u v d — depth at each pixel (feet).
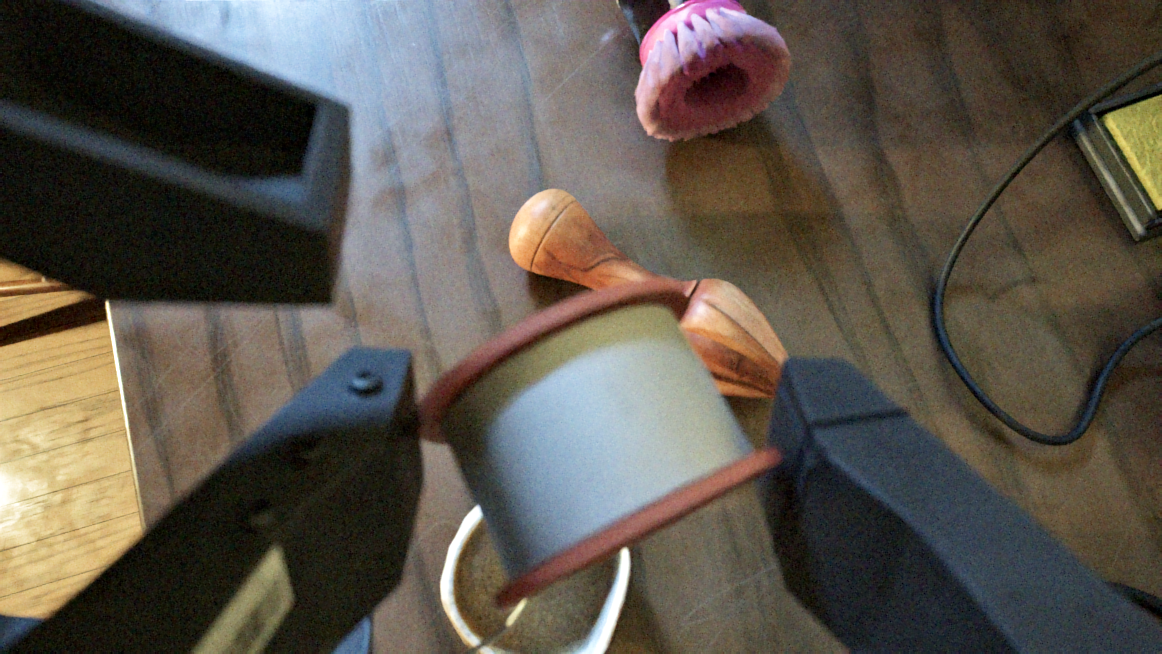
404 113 1.262
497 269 1.200
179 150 0.273
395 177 1.230
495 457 0.314
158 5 1.284
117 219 0.207
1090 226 1.297
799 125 1.310
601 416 0.301
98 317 3.557
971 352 1.220
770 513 0.374
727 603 1.090
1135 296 1.267
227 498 0.272
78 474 3.364
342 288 1.174
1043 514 1.157
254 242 0.218
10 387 3.444
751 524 1.122
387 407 0.318
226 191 0.209
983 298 1.247
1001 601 0.246
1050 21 1.407
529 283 1.198
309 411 0.314
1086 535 1.153
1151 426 1.208
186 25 1.277
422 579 1.069
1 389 3.438
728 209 1.257
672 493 0.282
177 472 1.084
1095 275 1.273
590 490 0.293
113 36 0.247
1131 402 1.216
